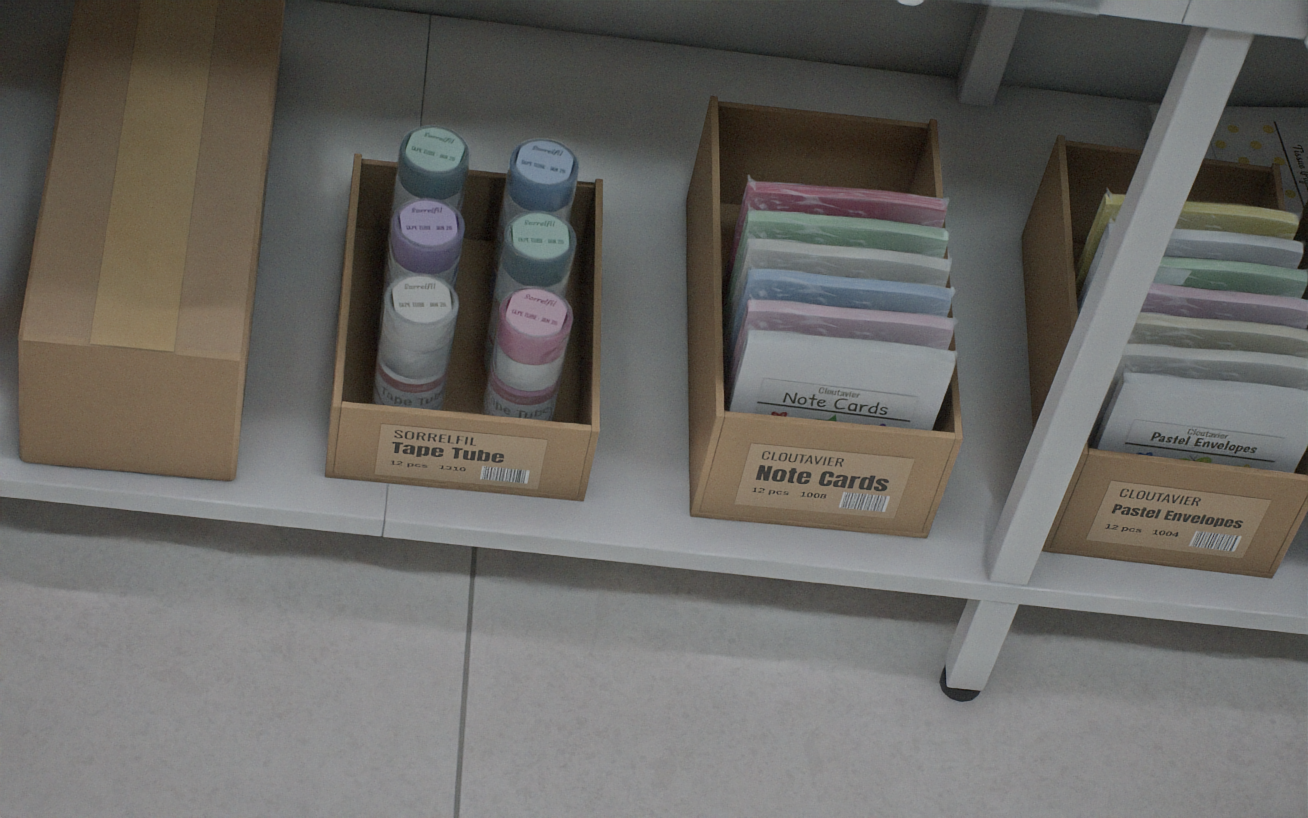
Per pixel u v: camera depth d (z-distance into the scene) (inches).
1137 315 68.64
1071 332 76.52
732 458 74.41
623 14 86.13
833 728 79.12
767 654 80.28
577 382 78.14
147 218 73.46
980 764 79.06
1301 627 77.28
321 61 84.25
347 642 78.65
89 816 74.43
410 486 75.57
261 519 74.93
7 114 81.39
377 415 73.51
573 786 76.91
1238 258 76.72
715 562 75.81
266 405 76.51
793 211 75.78
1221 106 63.62
